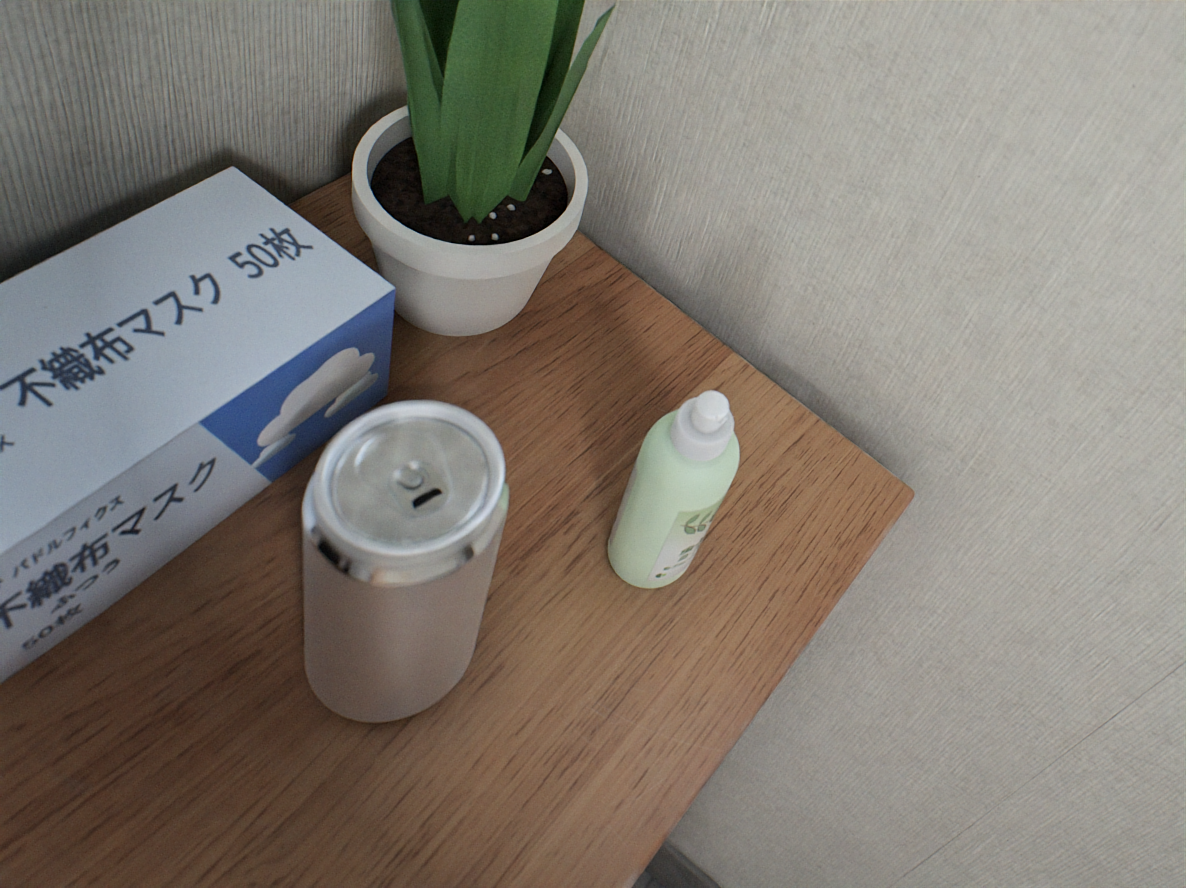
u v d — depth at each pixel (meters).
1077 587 0.658
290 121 0.593
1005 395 0.608
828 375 0.673
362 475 0.384
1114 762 0.726
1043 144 0.516
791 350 0.678
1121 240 0.521
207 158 0.558
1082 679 0.699
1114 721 0.704
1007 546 0.670
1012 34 0.495
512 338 0.613
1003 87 0.511
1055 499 0.630
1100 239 0.527
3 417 0.408
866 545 0.611
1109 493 0.607
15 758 0.416
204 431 0.441
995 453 0.635
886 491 0.639
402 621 0.397
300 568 0.496
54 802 0.412
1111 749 0.720
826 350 0.662
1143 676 0.669
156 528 0.453
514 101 0.488
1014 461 0.631
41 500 0.395
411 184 0.558
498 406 0.583
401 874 0.436
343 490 0.378
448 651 0.440
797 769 0.950
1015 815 0.817
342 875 0.429
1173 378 0.546
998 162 0.533
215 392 0.443
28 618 0.415
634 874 0.467
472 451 0.404
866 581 0.761
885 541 0.728
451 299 0.565
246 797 0.434
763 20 0.560
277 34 0.546
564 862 0.460
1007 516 0.657
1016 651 0.718
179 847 0.417
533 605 0.523
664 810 0.487
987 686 0.753
